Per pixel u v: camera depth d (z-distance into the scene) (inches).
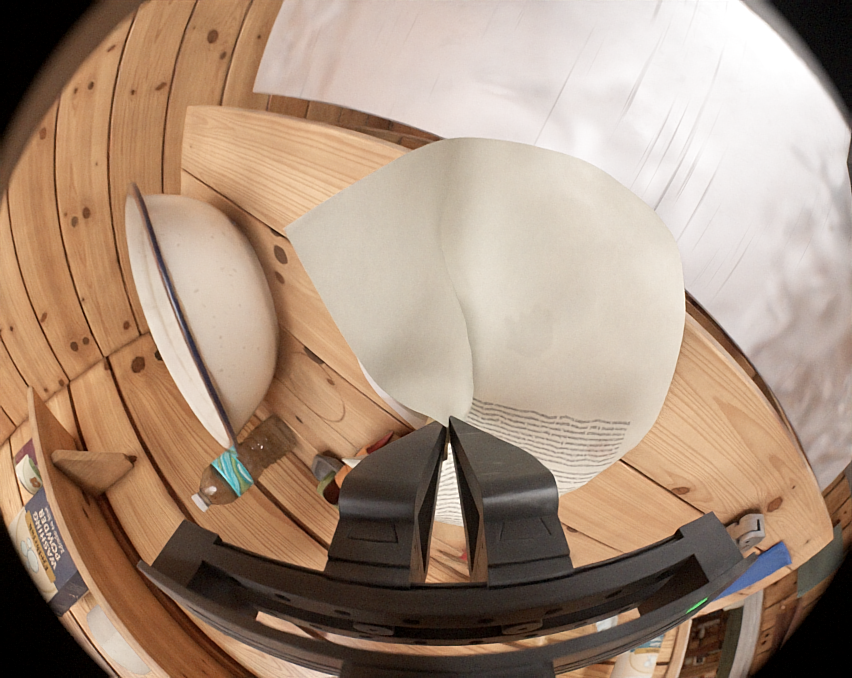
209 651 5.18
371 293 3.33
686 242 5.08
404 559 2.00
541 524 2.25
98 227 10.16
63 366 9.86
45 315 7.26
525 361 5.58
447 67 5.82
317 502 16.15
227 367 7.61
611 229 4.66
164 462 12.84
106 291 13.00
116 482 9.50
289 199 7.87
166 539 9.34
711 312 5.29
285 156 7.22
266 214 8.70
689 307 17.93
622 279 4.66
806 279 2.97
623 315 4.75
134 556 6.97
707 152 3.79
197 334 6.48
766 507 3.74
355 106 7.51
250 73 13.91
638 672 5.30
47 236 5.74
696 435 4.88
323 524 15.17
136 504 9.57
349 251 2.89
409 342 4.25
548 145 5.83
